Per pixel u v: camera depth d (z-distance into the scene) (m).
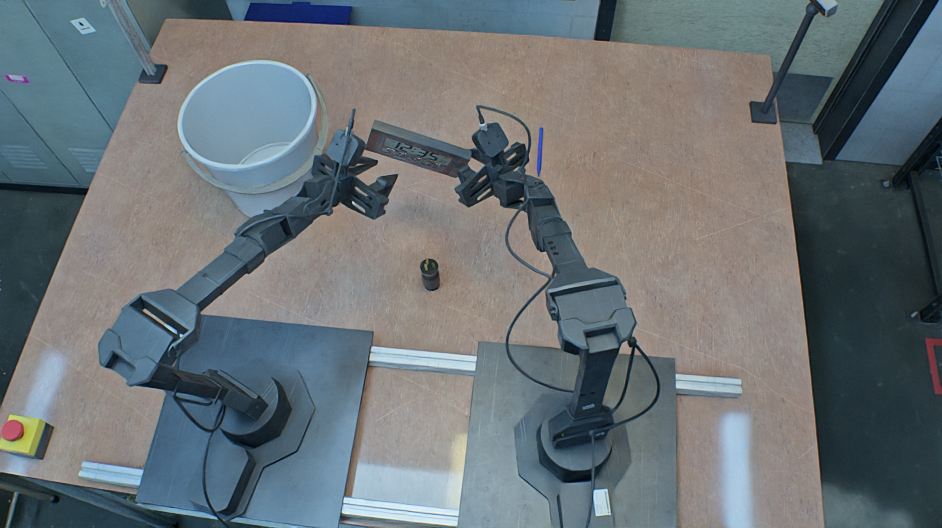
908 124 2.460
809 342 2.326
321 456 1.258
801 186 2.625
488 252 1.492
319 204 1.091
